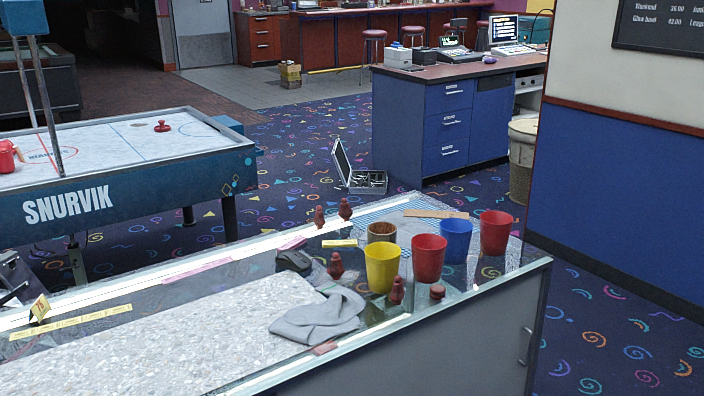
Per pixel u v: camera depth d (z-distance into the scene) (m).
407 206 1.845
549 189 3.318
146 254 3.440
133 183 2.599
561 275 3.183
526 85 4.830
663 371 2.432
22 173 2.563
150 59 9.868
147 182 2.636
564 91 3.087
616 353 2.545
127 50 10.996
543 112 3.228
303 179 4.627
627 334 2.675
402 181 4.537
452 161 4.448
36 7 2.155
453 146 4.397
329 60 8.379
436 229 1.683
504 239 1.507
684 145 2.610
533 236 3.497
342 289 1.370
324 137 5.748
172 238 3.640
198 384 1.066
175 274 1.449
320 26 8.103
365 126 6.129
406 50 4.329
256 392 1.065
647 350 2.564
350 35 8.447
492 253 1.526
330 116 6.540
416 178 4.374
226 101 7.287
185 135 3.122
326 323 1.232
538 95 5.066
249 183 2.956
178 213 4.006
